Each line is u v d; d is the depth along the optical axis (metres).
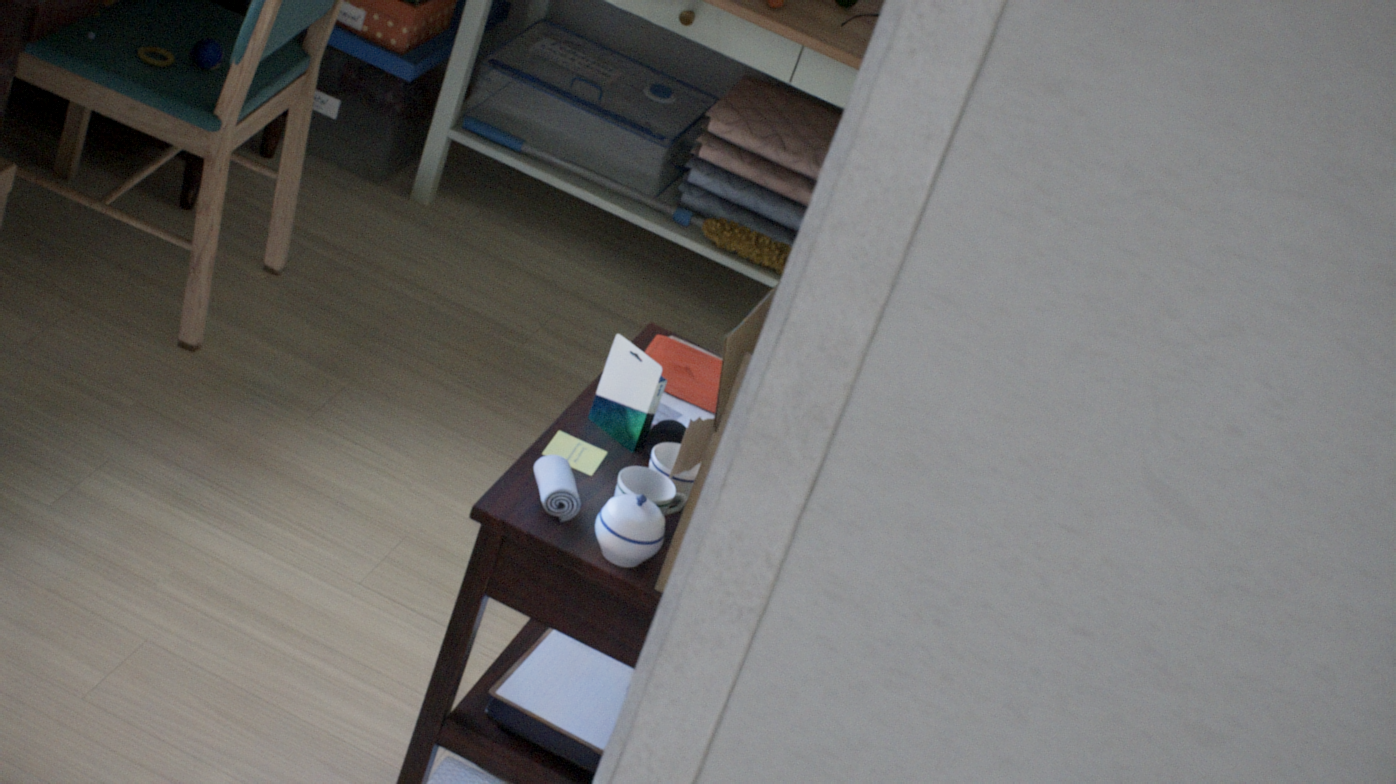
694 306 5.603
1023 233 1.539
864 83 1.537
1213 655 1.601
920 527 1.638
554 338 5.288
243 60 4.531
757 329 3.343
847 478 1.642
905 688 1.686
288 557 4.358
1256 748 1.615
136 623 4.081
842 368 1.599
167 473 4.456
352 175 5.626
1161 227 1.508
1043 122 1.509
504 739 3.602
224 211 5.310
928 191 1.539
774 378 1.618
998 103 1.514
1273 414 1.528
